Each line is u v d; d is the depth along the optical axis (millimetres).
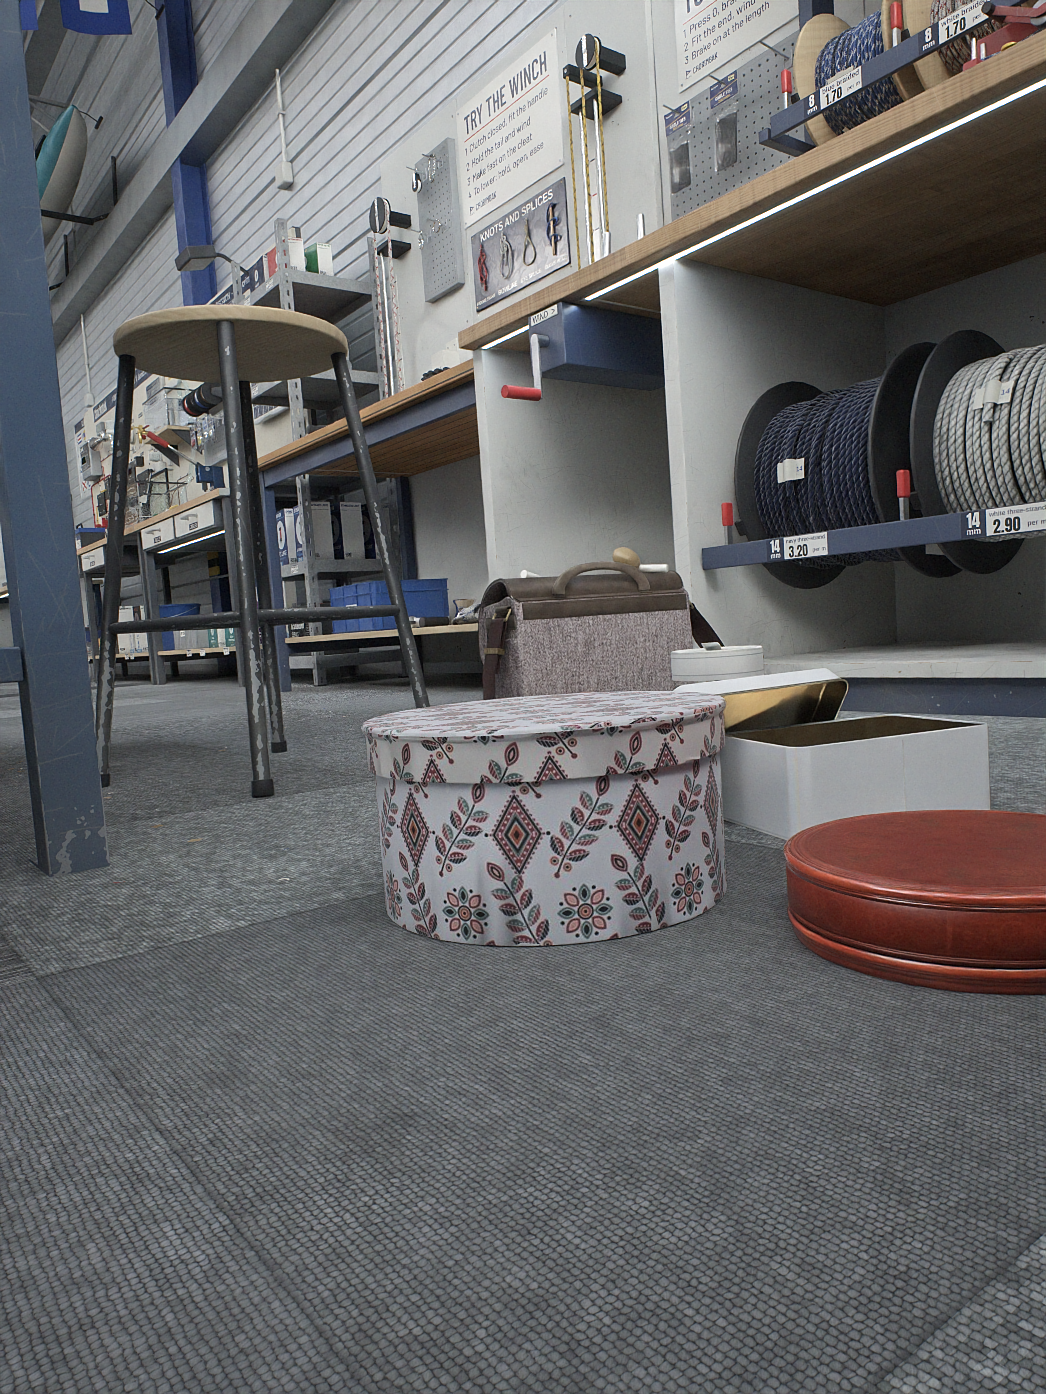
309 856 850
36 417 824
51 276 9017
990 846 540
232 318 1238
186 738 2040
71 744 846
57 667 838
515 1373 247
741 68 2453
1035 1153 327
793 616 2068
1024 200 1689
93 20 5510
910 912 470
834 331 2134
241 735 2021
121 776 1489
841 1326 255
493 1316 268
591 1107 379
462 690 2987
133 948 622
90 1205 335
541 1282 280
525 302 2127
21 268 815
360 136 4382
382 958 570
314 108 4694
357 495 4751
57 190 6794
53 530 834
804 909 530
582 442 2537
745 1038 430
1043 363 1509
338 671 5112
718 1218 304
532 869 566
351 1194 331
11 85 808
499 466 2379
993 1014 437
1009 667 1434
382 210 3629
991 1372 237
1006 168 1556
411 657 1460
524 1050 433
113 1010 517
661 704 643
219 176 5688
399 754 596
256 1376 252
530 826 564
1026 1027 421
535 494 2447
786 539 1730
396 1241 304
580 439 2532
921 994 464
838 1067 397
